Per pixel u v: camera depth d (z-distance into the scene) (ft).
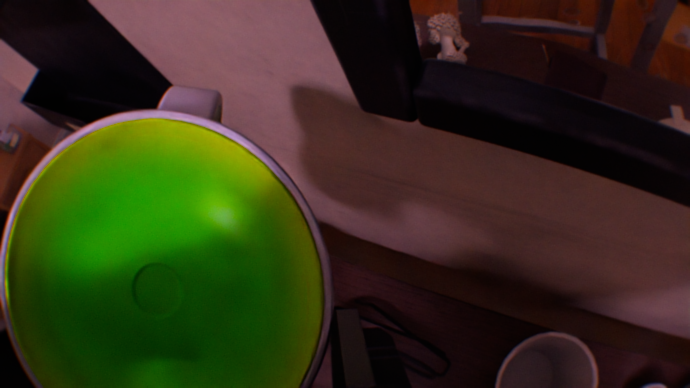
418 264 1.931
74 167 0.260
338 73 0.575
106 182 0.282
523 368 1.227
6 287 0.219
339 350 0.248
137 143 0.280
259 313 0.309
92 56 0.846
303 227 0.295
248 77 0.696
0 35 0.930
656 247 0.653
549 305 1.689
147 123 0.271
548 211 0.735
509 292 1.741
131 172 0.289
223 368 0.296
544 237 0.881
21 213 0.233
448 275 1.911
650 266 0.754
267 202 0.304
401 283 1.451
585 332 2.130
